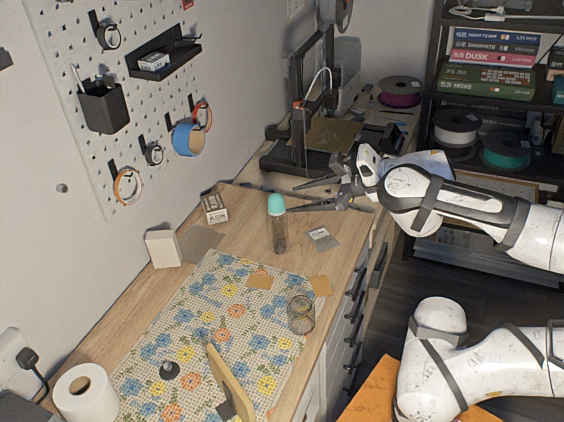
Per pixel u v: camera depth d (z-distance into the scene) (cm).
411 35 215.8
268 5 180.8
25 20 89.1
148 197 135.2
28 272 101.4
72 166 106.9
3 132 89.6
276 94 204.4
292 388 105.9
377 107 216.9
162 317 123.1
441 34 206.1
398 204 88.6
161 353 114.7
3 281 96.0
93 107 100.3
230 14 156.6
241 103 176.2
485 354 79.6
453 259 235.0
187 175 151.9
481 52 193.1
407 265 241.5
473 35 190.2
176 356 113.8
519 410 180.5
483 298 222.6
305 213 152.5
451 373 80.0
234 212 154.9
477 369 79.3
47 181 101.3
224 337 117.2
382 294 228.0
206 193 165.4
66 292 112.9
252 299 126.0
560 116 198.9
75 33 97.8
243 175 181.4
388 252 240.3
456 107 208.6
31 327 105.1
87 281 118.8
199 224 151.3
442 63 206.4
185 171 150.3
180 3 127.8
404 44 219.4
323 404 143.5
